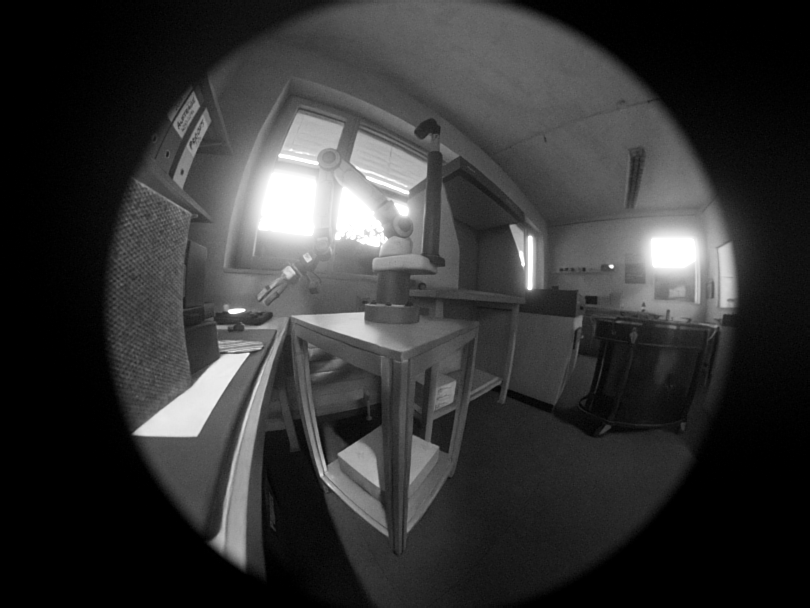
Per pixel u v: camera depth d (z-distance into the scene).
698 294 1.093
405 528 0.299
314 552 0.242
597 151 1.211
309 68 0.580
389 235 0.524
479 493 0.558
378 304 0.511
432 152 0.481
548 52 0.449
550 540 0.268
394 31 0.484
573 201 2.413
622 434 0.668
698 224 0.931
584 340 2.538
